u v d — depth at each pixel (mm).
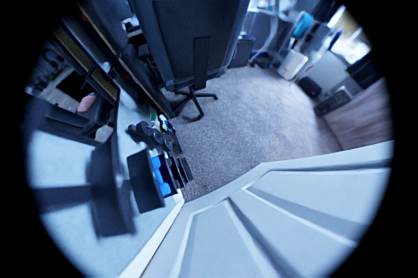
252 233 172
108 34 179
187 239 238
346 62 536
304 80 1156
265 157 799
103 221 91
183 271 112
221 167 770
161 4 121
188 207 539
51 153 69
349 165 124
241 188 495
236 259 113
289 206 185
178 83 505
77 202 74
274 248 100
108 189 116
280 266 66
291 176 309
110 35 187
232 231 206
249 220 219
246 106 1023
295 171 330
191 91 846
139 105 621
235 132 895
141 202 213
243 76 1257
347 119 661
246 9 187
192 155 808
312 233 80
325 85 962
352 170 110
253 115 977
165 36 211
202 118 951
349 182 95
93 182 117
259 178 507
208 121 938
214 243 182
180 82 506
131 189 224
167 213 389
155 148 649
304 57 866
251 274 72
